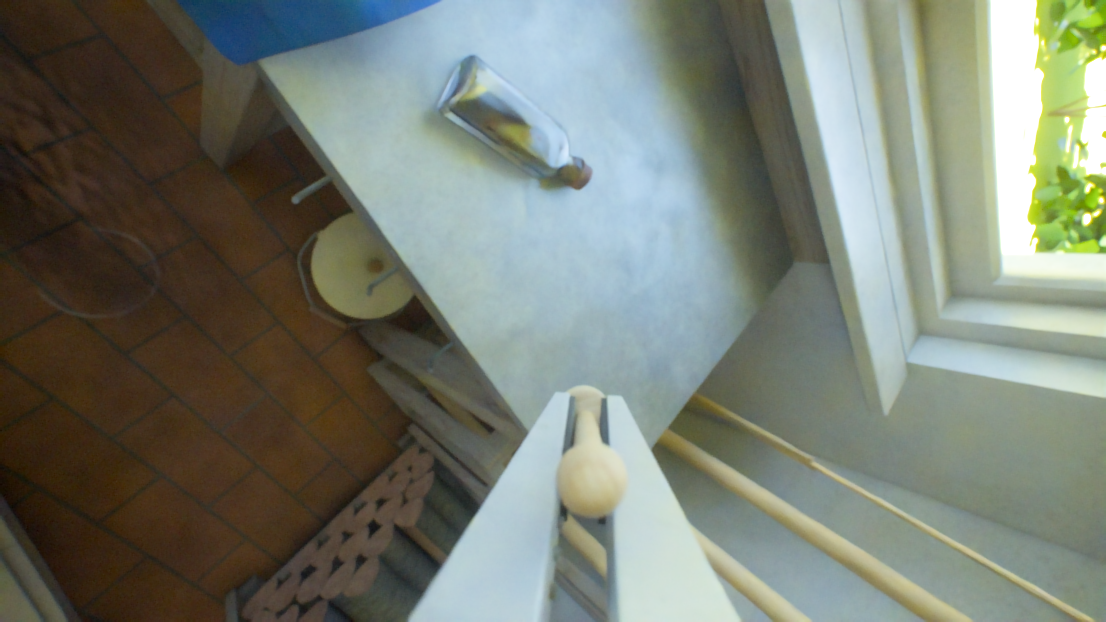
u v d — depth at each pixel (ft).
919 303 2.351
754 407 3.546
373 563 3.090
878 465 3.015
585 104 1.465
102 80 2.844
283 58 0.992
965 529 2.699
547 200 1.418
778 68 1.781
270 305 3.453
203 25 0.899
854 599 2.669
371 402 3.955
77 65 2.782
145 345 3.068
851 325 2.085
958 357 2.268
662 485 0.336
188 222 3.132
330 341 3.719
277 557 3.652
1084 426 2.006
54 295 2.815
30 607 2.546
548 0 1.351
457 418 3.136
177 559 3.288
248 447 3.462
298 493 3.692
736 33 1.804
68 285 2.843
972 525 2.700
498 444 2.369
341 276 3.055
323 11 0.874
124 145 2.921
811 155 1.725
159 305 3.088
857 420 2.883
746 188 2.006
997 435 2.301
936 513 2.816
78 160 2.817
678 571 0.257
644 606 0.234
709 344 1.962
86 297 2.891
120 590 3.134
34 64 2.692
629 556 0.267
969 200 2.088
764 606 1.762
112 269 2.943
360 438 3.931
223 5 0.860
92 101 2.828
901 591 1.655
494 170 1.305
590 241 1.532
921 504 2.885
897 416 2.646
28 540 2.606
